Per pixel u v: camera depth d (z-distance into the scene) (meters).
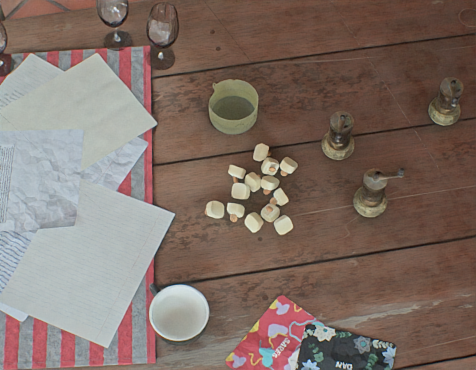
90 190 1.761
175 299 1.638
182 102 1.866
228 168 1.791
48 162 1.789
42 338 1.620
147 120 1.838
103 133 1.822
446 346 1.617
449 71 1.902
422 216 1.740
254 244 1.713
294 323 1.638
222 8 1.982
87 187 1.765
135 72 1.895
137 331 1.627
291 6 1.985
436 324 1.637
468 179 1.778
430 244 1.720
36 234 1.717
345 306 1.654
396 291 1.668
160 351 1.615
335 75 1.897
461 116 1.849
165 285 1.676
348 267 1.691
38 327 1.630
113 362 1.599
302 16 1.971
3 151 1.801
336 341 1.620
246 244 1.713
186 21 1.965
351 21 1.965
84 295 1.659
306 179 1.779
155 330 1.571
